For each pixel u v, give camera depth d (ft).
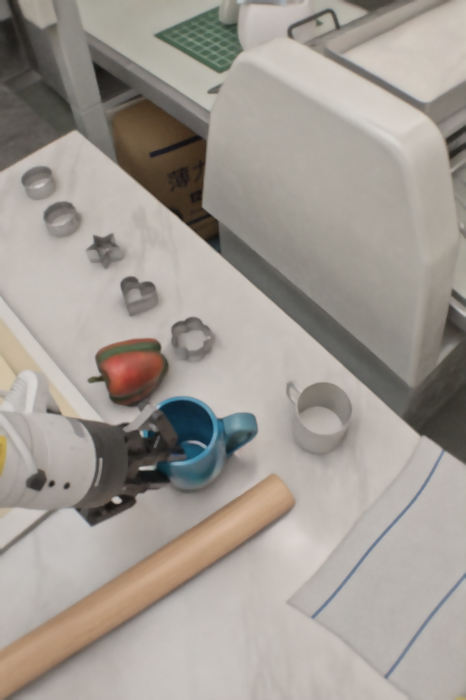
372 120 1.833
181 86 3.313
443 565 1.932
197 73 3.383
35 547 2.030
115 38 3.670
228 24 3.642
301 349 2.433
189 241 2.775
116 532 2.055
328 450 2.163
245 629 1.859
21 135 3.551
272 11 3.128
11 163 3.406
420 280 2.103
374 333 2.603
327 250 2.498
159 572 1.837
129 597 1.799
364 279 2.402
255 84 2.152
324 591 1.909
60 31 2.931
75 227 2.840
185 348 2.347
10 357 2.421
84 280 2.677
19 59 8.276
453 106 2.129
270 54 2.066
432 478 2.105
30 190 2.926
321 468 2.155
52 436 1.278
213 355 2.435
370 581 1.920
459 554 1.948
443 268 2.114
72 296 2.630
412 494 2.076
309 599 1.897
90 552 2.017
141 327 2.524
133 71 3.454
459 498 2.056
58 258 2.757
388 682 1.740
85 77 3.260
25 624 1.883
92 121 3.533
